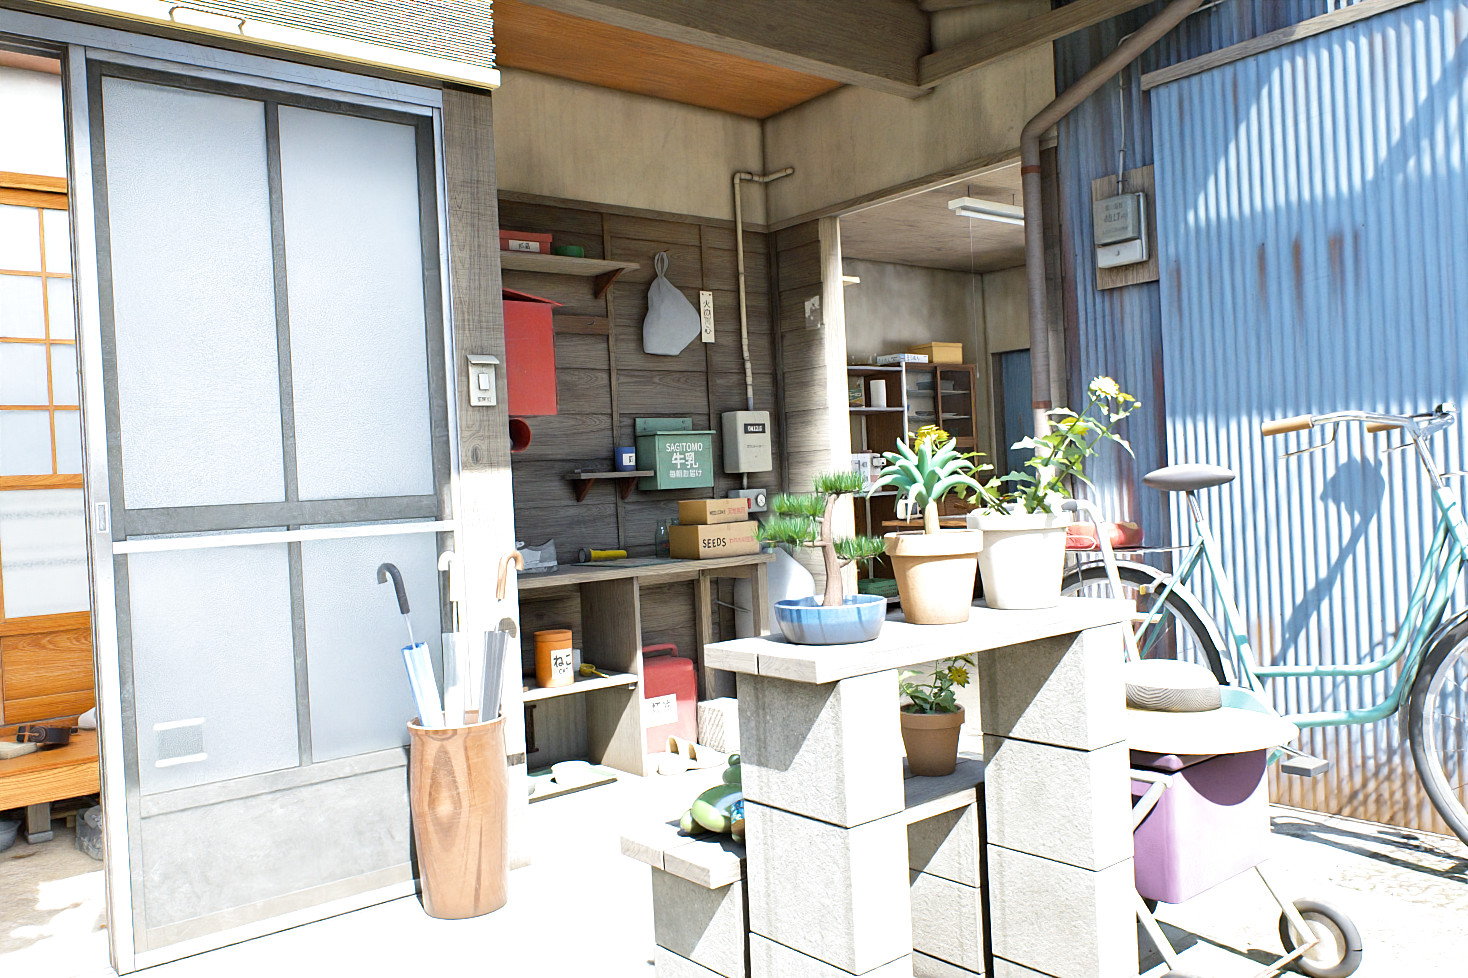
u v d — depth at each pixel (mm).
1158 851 1941
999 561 1754
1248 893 2563
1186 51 3362
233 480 2581
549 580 3612
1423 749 2599
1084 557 3698
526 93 4102
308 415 2690
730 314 4675
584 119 4252
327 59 2724
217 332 2568
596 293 4249
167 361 2502
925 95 4115
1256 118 3153
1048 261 3757
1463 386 2789
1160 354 3468
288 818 2662
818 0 3738
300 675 2684
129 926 2421
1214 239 3258
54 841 3445
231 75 2595
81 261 2397
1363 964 2182
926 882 1981
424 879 2669
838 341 4625
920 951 2001
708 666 1540
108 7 1524
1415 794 2916
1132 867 1778
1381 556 2952
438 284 2903
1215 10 3288
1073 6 3543
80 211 2398
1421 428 2599
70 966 2486
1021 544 1735
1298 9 3113
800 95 4512
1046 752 1781
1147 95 3463
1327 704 3071
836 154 4471
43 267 3884
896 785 1454
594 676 3868
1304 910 2137
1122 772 1768
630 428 4357
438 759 2627
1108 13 3455
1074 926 1753
